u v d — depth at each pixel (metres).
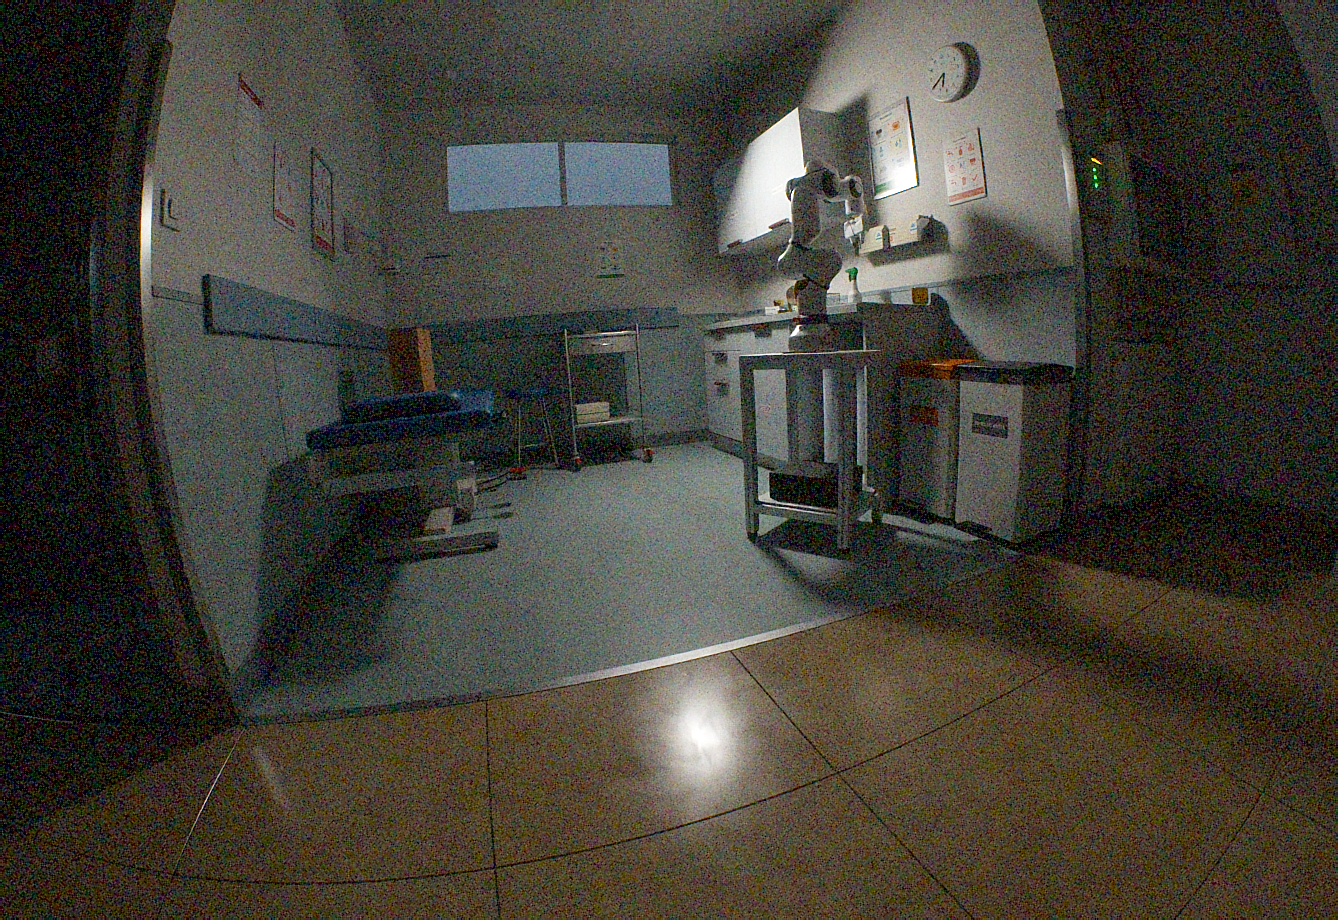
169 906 0.448
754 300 4.018
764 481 2.944
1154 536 1.600
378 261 3.281
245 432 1.291
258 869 0.595
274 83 1.356
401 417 1.669
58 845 0.421
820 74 2.709
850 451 1.775
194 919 0.447
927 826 0.693
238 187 1.211
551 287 3.789
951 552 1.754
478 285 3.632
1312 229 1.015
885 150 2.376
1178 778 0.598
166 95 0.742
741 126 3.732
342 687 1.164
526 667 1.275
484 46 2.594
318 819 0.738
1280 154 1.020
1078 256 1.540
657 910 0.610
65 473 2.010
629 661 1.288
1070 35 1.390
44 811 0.477
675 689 1.159
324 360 2.078
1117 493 1.699
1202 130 1.405
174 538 0.884
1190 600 1.129
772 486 2.077
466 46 2.556
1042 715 0.882
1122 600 1.231
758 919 0.581
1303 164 0.942
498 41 2.562
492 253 3.619
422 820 0.771
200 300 1.039
